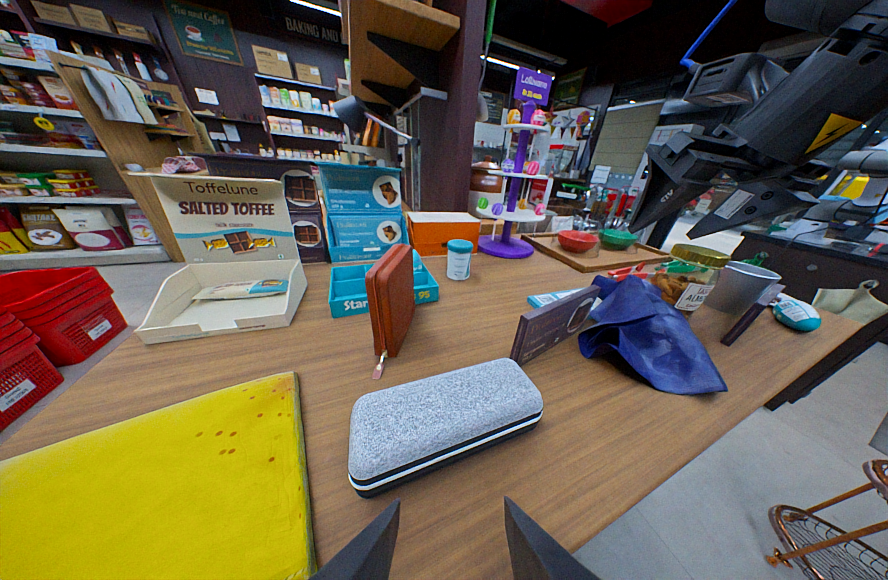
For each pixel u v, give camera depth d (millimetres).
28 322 1023
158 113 2228
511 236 786
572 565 58
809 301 1156
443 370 266
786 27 2272
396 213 570
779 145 167
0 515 129
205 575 122
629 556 764
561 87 4699
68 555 121
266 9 3117
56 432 180
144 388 217
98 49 2848
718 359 325
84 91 1620
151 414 188
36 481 143
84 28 2634
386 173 533
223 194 316
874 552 749
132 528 131
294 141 4000
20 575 114
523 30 4502
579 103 4392
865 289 1006
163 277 1958
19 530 125
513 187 581
